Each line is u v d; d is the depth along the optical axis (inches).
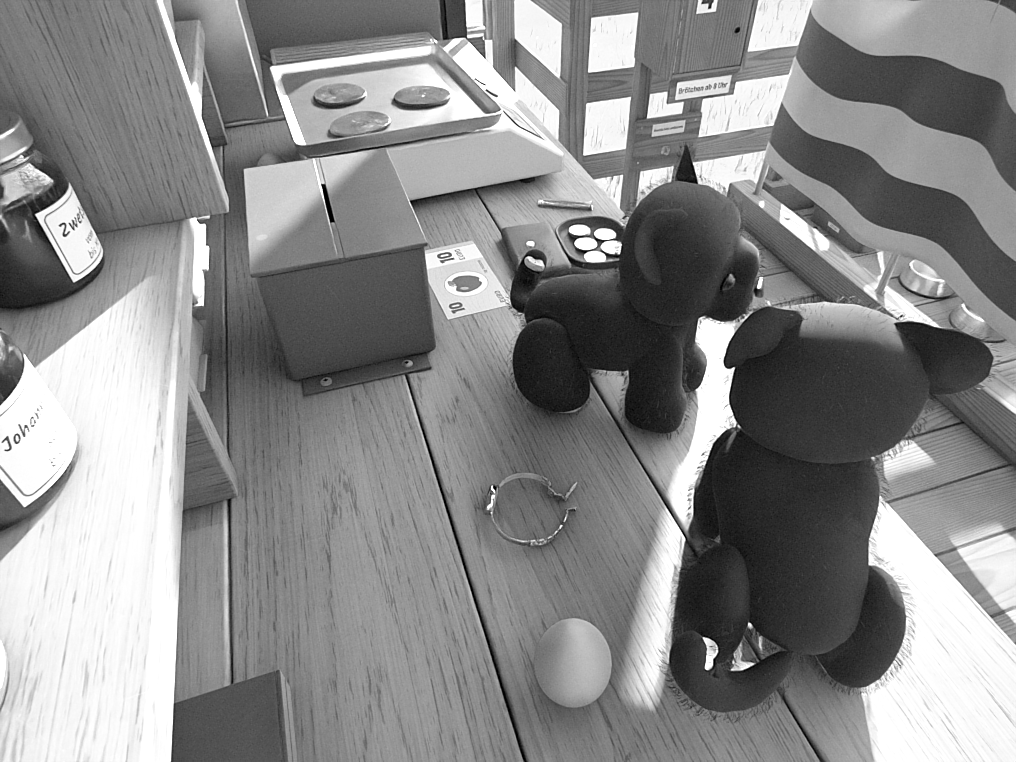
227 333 24.65
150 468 12.12
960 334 12.07
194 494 18.47
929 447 66.51
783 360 12.81
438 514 18.54
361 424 21.10
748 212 95.46
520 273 22.66
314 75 34.69
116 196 17.72
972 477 63.69
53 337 14.95
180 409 13.77
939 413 69.88
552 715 14.60
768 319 12.59
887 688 14.91
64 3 14.78
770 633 13.23
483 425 20.98
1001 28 56.90
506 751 14.08
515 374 20.67
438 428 20.92
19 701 9.13
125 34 15.49
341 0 47.93
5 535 11.11
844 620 12.83
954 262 68.16
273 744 13.39
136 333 15.01
